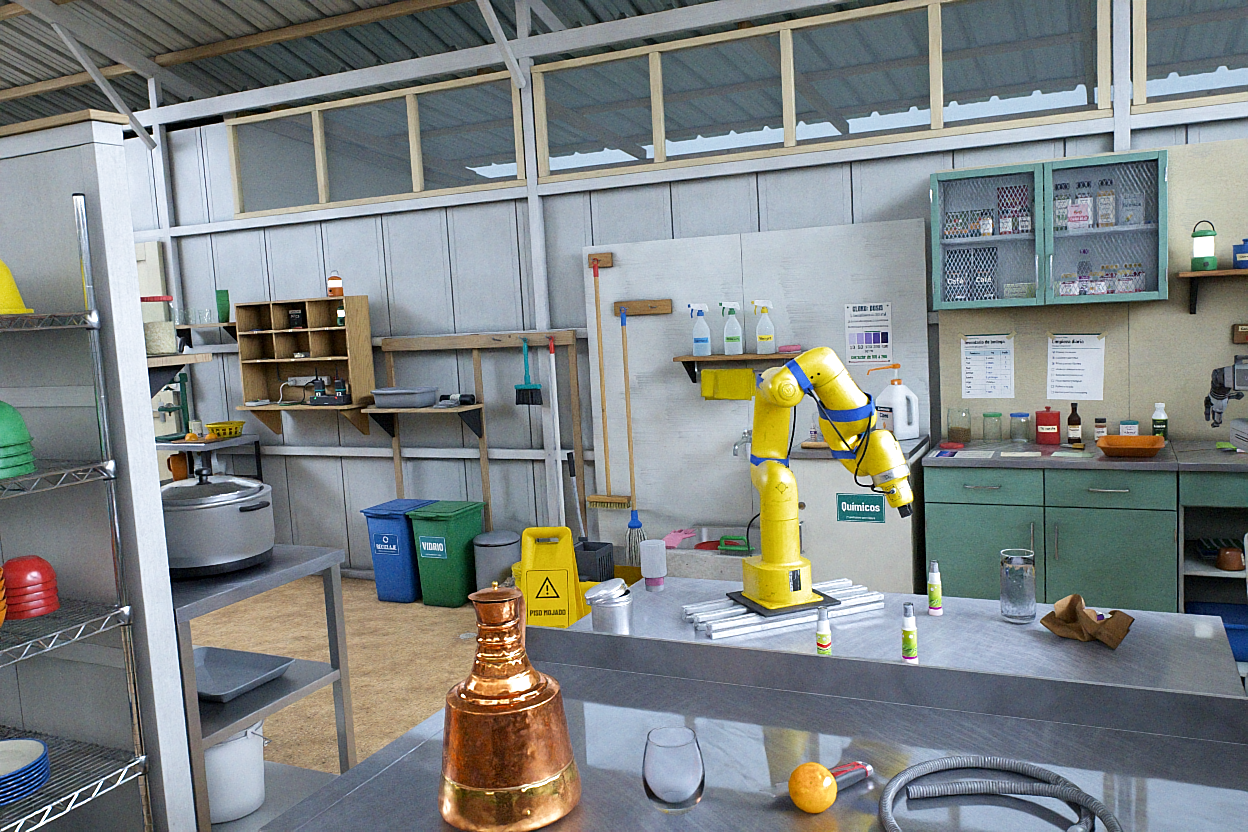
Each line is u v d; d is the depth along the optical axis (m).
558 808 1.329
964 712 1.609
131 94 7.021
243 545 2.800
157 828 2.499
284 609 5.566
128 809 2.545
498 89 5.671
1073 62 5.762
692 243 4.944
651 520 5.218
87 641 2.536
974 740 1.509
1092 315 4.224
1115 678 1.710
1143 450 3.782
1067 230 3.983
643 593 2.362
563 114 6.277
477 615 1.356
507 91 5.710
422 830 1.339
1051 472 3.870
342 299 5.912
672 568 4.575
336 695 3.082
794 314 4.768
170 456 6.280
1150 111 4.064
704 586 2.391
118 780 2.548
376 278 5.867
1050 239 3.985
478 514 5.559
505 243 5.469
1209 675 1.700
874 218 4.620
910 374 4.571
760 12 4.678
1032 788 1.322
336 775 3.156
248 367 6.109
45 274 2.441
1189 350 4.088
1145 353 4.157
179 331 6.413
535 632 1.945
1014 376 4.383
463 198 5.491
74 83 6.755
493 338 5.376
